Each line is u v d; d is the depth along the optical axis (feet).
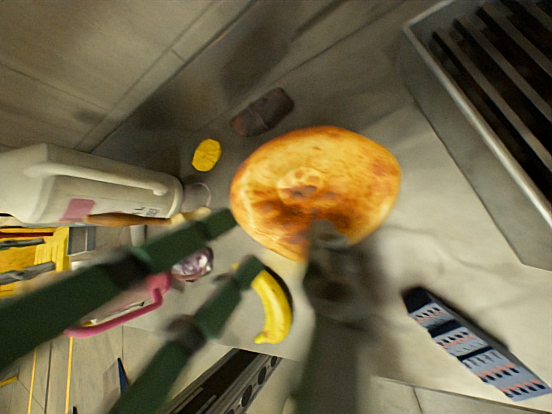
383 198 0.537
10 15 0.646
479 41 0.489
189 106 1.062
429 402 2.614
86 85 0.932
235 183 0.799
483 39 0.485
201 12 0.711
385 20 0.733
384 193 0.537
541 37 0.447
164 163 1.440
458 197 0.558
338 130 0.635
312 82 0.864
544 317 0.451
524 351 0.460
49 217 0.811
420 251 0.586
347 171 0.633
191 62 0.821
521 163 0.492
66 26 0.696
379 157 0.560
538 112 0.424
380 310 0.619
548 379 0.437
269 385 3.832
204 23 0.746
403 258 0.606
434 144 0.603
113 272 0.205
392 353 0.589
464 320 0.484
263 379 2.118
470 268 0.526
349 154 0.610
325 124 0.805
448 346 0.411
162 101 1.002
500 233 0.505
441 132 0.571
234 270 0.387
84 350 8.511
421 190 0.605
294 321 0.762
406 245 0.606
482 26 0.563
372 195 0.561
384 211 0.542
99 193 0.870
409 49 0.545
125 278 0.211
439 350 0.536
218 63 0.839
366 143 0.586
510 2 0.476
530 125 0.493
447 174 0.577
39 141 1.279
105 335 7.680
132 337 6.642
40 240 1.006
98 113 1.114
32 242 0.984
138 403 0.186
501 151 0.396
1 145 1.266
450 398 2.517
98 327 0.755
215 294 0.317
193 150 1.270
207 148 1.156
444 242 0.560
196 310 0.291
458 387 0.508
